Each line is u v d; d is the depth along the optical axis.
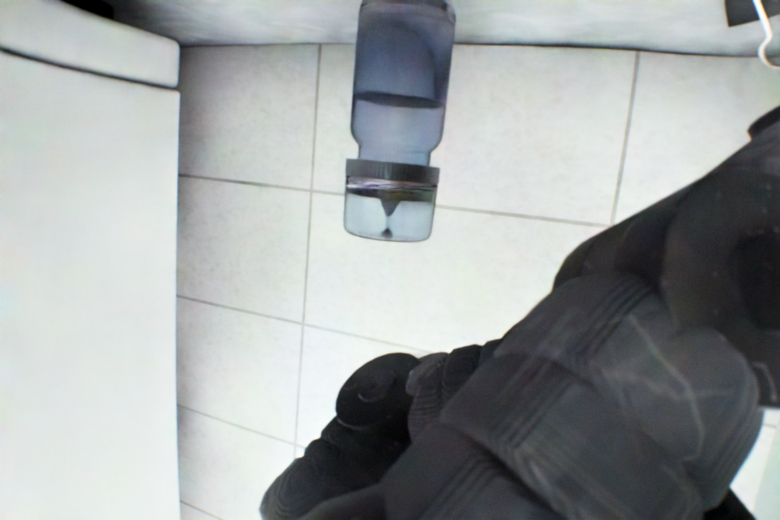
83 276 0.249
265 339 0.381
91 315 0.258
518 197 0.298
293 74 0.339
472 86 0.298
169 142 0.290
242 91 0.356
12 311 0.216
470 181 0.307
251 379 0.392
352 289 0.348
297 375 0.376
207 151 0.374
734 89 0.249
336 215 0.343
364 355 0.352
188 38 0.343
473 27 0.263
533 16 0.234
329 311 0.357
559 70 0.279
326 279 0.354
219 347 0.399
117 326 0.275
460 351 0.069
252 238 0.372
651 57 0.261
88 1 0.250
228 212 0.376
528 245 0.300
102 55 0.237
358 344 0.353
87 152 0.240
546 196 0.292
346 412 0.068
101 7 0.255
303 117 0.341
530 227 0.298
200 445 0.424
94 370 0.264
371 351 0.350
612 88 0.271
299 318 0.367
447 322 0.326
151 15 0.285
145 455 0.309
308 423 0.379
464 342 0.324
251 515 0.415
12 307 0.215
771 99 0.243
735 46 0.233
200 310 0.400
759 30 0.211
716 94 0.252
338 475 0.062
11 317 0.216
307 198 0.350
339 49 0.324
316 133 0.339
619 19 0.220
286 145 0.349
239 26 0.303
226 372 0.400
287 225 0.359
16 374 0.221
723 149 0.255
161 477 0.325
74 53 0.223
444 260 0.320
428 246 0.323
